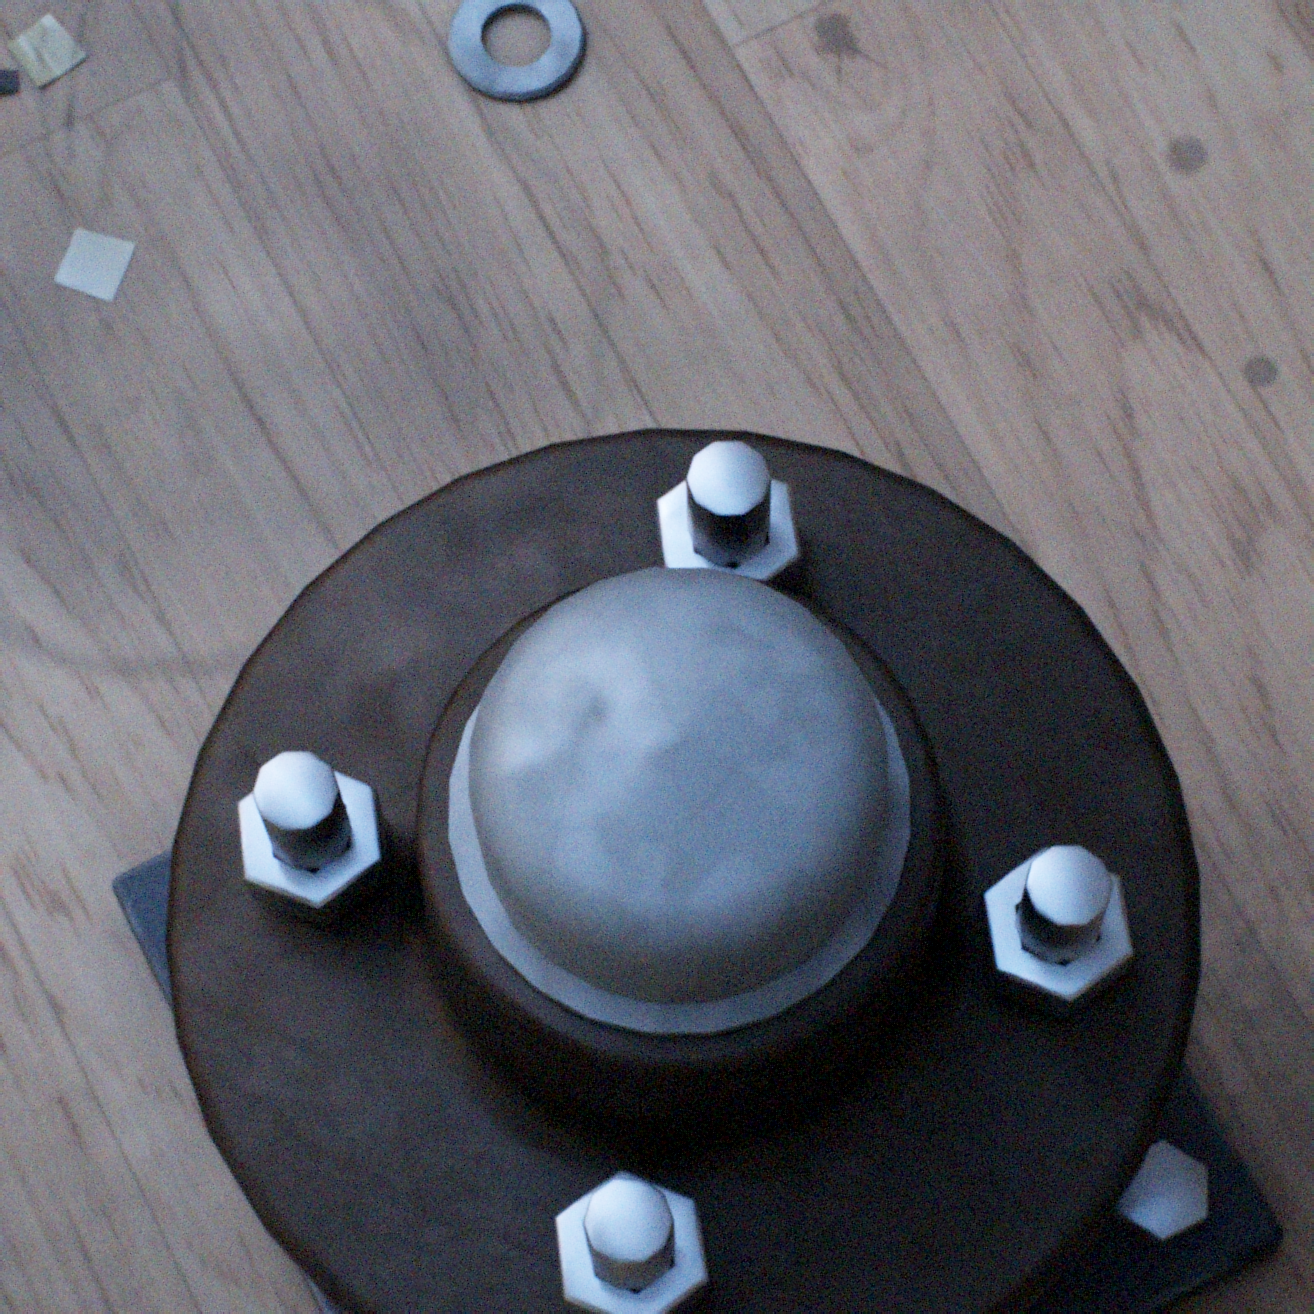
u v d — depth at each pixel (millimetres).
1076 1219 528
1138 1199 613
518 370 680
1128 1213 612
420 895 541
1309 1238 629
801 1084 512
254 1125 534
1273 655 661
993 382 678
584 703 477
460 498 563
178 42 702
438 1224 529
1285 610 663
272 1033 538
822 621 510
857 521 561
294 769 517
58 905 650
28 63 700
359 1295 526
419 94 698
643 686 477
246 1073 536
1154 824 545
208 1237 632
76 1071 641
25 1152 637
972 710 551
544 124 695
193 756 658
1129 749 549
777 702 477
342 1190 531
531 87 695
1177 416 675
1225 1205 618
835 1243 527
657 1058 492
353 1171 532
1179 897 542
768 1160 530
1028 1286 525
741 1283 526
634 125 695
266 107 697
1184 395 676
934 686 552
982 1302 524
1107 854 544
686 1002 490
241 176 693
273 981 540
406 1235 529
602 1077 499
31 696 662
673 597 483
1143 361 678
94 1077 641
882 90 696
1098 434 674
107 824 655
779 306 683
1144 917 541
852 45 699
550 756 476
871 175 691
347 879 531
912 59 698
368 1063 536
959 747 549
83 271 687
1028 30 700
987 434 675
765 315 683
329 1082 536
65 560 670
